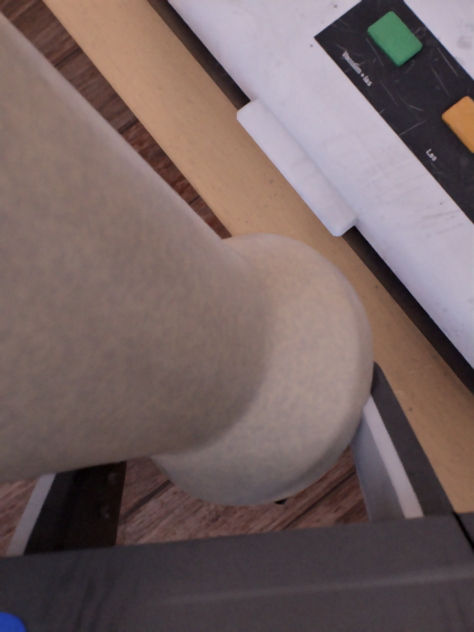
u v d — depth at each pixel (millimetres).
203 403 92
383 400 119
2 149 51
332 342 113
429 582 68
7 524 343
